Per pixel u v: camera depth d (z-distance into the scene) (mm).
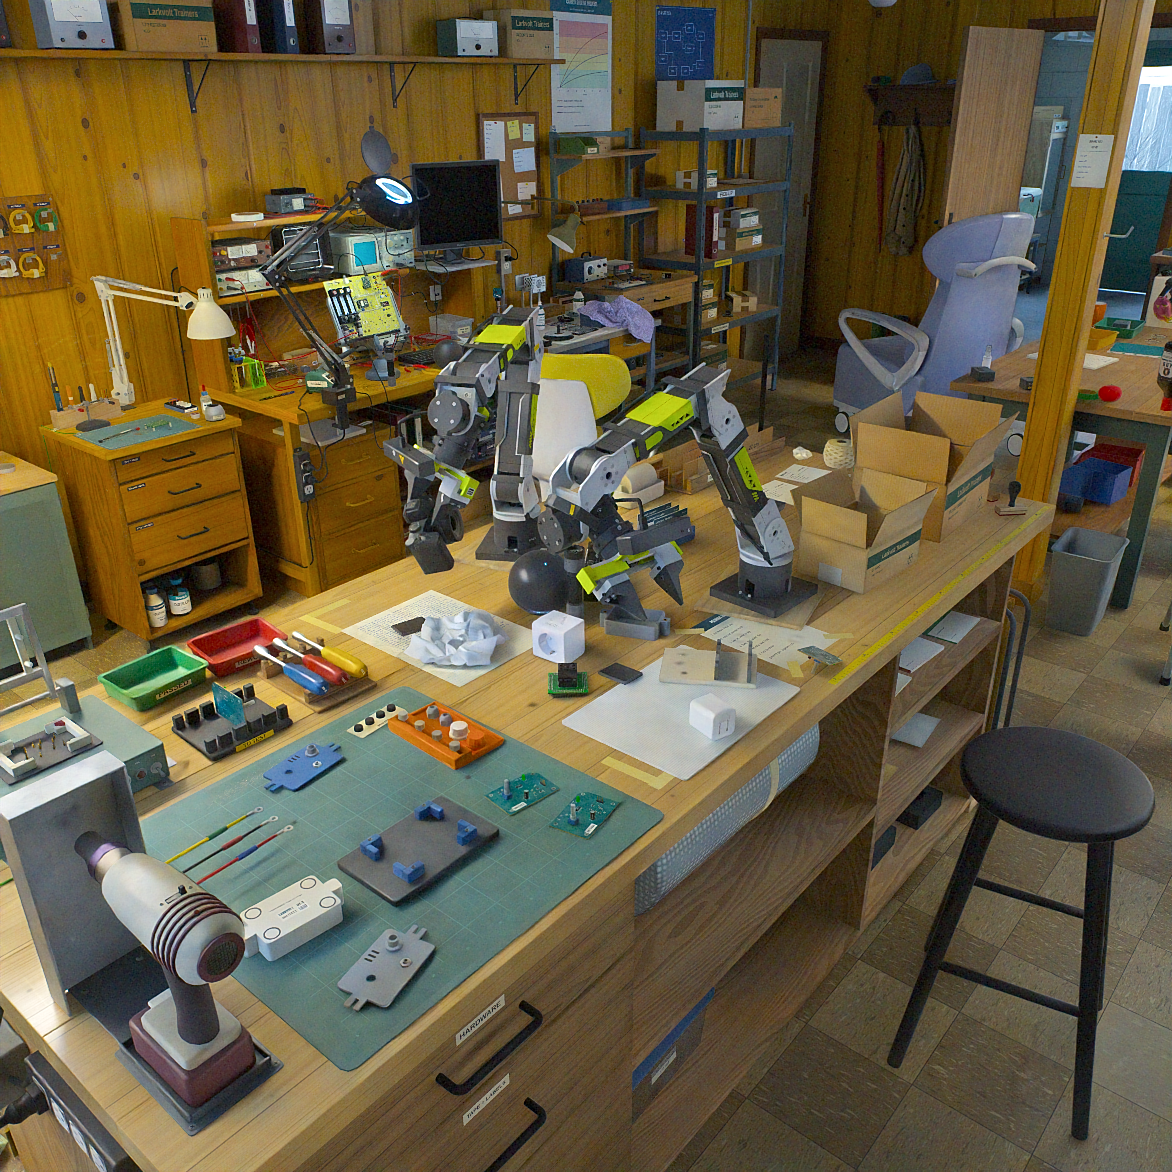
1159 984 2234
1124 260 9533
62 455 3459
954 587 1931
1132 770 1851
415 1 4346
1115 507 4190
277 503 3894
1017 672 2889
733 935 1760
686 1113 1831
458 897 1199
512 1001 1203
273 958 1114
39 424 3654
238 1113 951
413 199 3613
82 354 3701
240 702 1478
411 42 4385
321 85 4123
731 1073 1904
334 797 1372
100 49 3472
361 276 3891
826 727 2093
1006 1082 2018
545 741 1488
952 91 6470
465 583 1967
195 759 1457
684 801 1360
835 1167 1863
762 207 6765
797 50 6565
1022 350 4336
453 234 4142
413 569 2027
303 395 3704
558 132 5173
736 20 6011
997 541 2123
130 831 1069
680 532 1491
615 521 1524
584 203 5195
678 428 1561
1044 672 3421
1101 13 3079
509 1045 1161
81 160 3521
